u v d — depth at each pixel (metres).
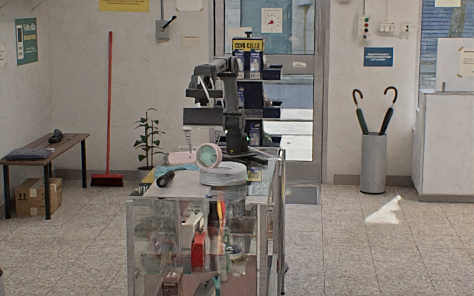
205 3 7.018
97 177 7.060
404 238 5.654
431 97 6.432
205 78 2.899
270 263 3.806
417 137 6.755
